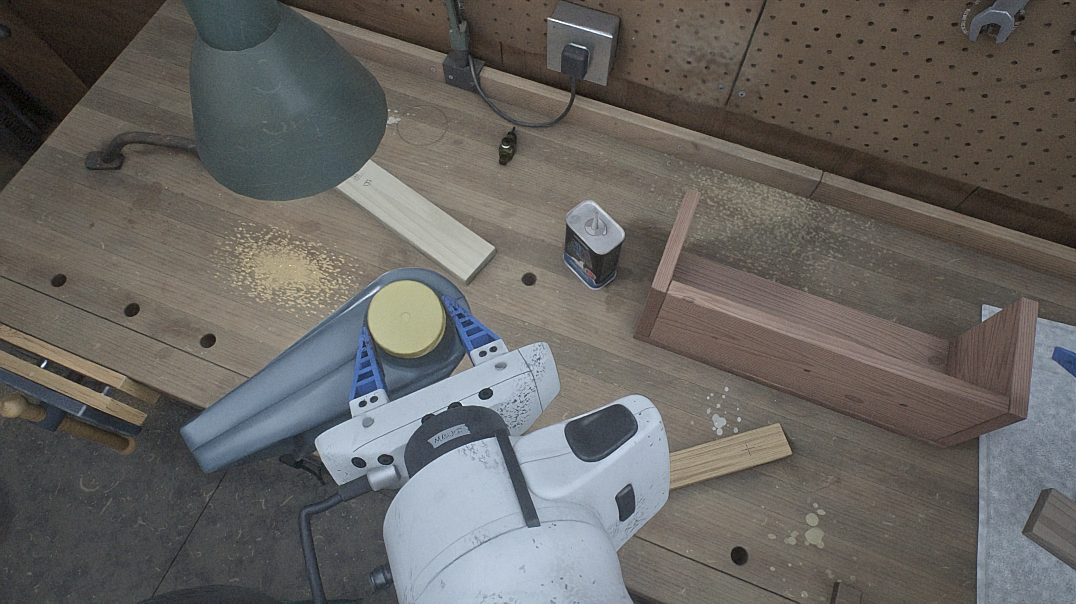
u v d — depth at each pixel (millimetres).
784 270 907
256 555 1580
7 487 1643
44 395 838
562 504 253
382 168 952
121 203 950
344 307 451
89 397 834
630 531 302
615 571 249
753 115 903
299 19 428
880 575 750
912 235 930
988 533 765
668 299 732
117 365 851
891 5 695
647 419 278
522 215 943
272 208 947
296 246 922
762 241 926
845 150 928
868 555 759
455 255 894
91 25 1431
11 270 906
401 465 320
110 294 891
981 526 768
